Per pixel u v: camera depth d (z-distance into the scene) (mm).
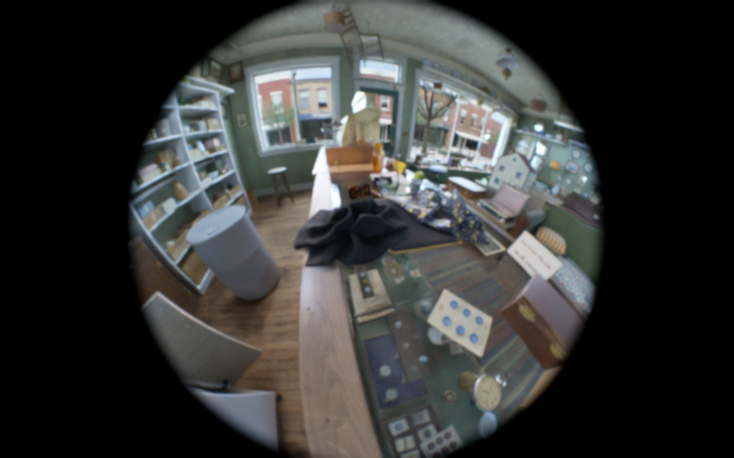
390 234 312
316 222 365
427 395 344
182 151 745
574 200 1162
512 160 1328
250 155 2292
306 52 1436
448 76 2004
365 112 805
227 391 353
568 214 801
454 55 1532
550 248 864
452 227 317
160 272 502
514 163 1312
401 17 849
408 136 2889
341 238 300
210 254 619
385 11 761
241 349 472
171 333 188
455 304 190
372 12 793
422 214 346
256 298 979
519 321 135
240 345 467
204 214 1110
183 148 736
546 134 2203
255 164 2432
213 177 1299
